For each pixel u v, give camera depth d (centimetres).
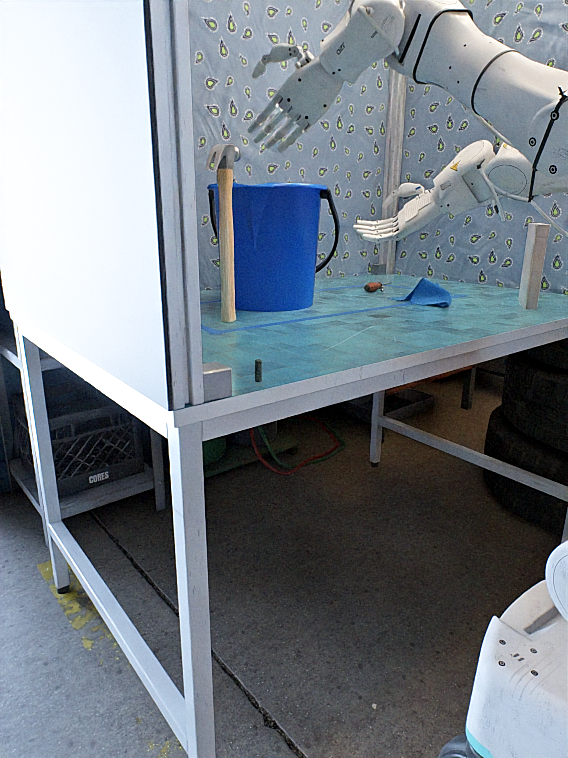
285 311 118.8
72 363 91.5
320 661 119.9
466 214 163.9
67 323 84.0
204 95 136.0
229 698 110.7
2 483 189.4
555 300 135.6
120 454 191.7
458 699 110.8
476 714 75.0
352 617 132.9
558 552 79.8
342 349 86.6
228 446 214.4
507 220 154.0
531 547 161.0
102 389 81.2
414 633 128.0
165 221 53.9
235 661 119.8
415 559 155.2
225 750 100.0
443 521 174.3
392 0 74.7
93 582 112.5
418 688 113.3
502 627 79.0
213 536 165.6
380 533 167.6
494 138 152.8
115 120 56.7
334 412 267.8
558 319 111.7
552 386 159.1
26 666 118.2
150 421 68.3
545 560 155.1
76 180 69.4
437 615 133.7
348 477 202.7
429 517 176.5
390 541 163.6
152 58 49.5
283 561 154.0
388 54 77.3
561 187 89.4
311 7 148.9
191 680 73.2
